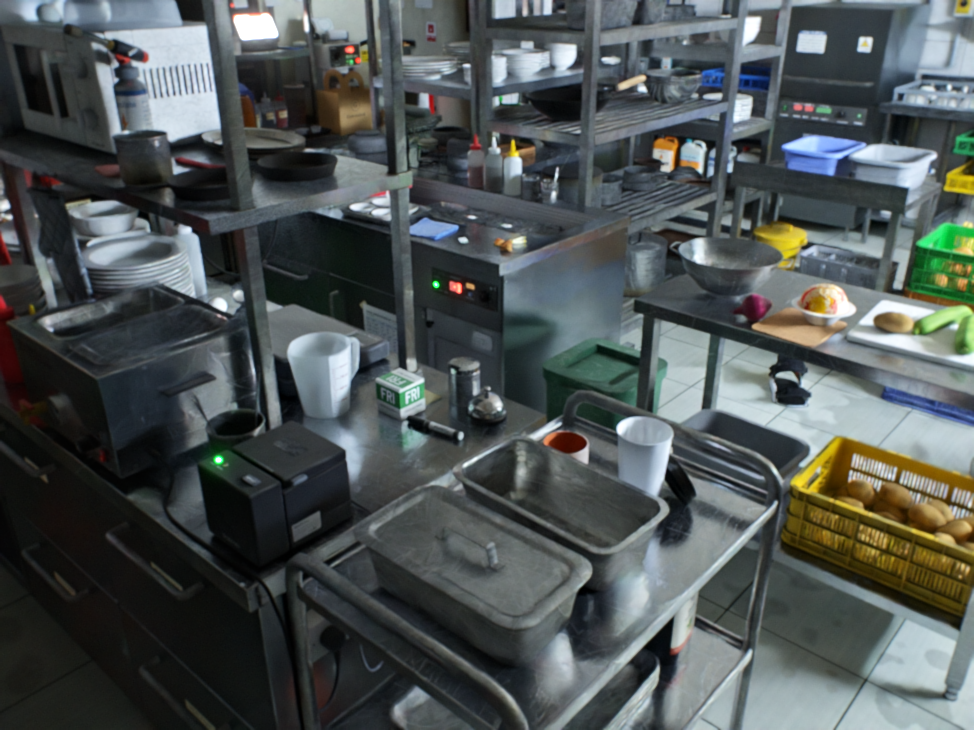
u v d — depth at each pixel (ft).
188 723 5.328
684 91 12.575
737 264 8.183
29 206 7.253
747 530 4.462
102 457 5.092
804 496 7.601
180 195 5.147
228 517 4.432
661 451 4.421
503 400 5.814
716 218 13.872
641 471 4.467
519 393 9.735
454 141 12.504
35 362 5.396
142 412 5.044
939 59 18.217
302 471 4.417
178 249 6.577
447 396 6.132
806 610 8.147
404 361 6.394
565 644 3.792
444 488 4.312
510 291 9.052
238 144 4.798
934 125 18.693
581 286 10.055
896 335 6.965
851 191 12.501
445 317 9.737
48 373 5.299
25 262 7.574
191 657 5.355
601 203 12.794
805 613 8.110
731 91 12.999
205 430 4.938
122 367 4.884
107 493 5.188
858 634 7.861
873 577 7.429
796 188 13.031
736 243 8.198
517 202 11.082
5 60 7.212
